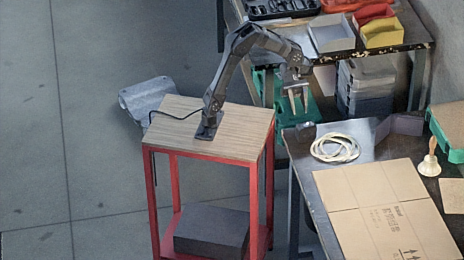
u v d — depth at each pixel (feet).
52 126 16.499
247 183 15.287
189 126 12.281
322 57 13.434
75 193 15.180
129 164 15.695
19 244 14.345
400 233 10.715
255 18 13.957
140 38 18.557
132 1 19.606
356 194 11.213
